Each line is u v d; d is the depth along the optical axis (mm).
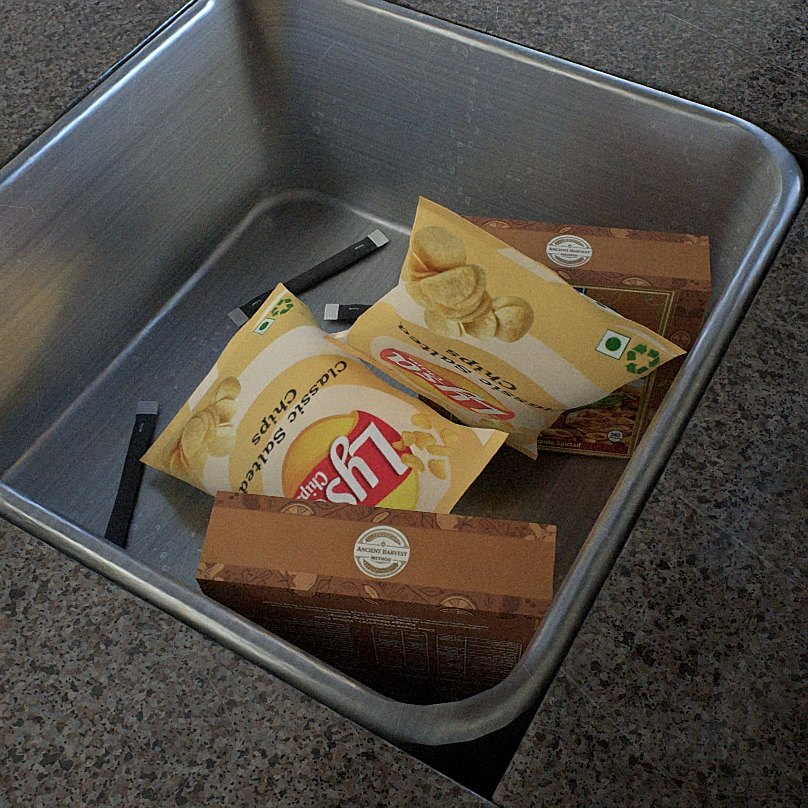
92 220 554
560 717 338
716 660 348
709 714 338
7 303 523
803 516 379
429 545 398
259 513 408
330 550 398
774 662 347
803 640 352
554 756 331
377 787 327
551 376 441
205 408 555
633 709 339
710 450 396
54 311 557
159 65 551
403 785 327
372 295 649
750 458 394
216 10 574
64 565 374
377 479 526
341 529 403
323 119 646
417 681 461
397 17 561
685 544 374
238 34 597
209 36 578
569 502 560
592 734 335
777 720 336
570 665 348
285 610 410
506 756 369
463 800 324
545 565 392
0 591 369
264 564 396
